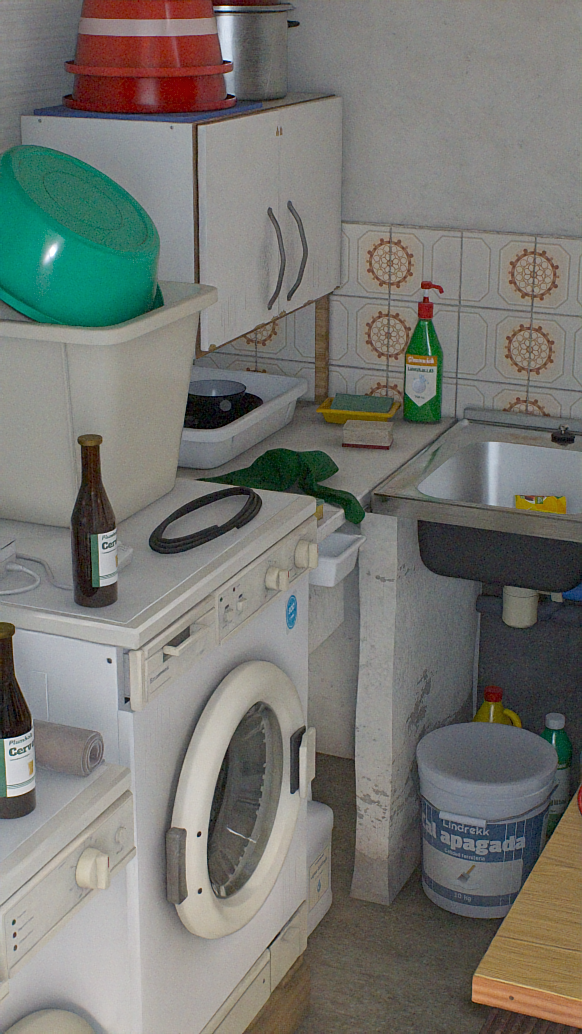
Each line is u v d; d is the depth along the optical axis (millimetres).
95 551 2151
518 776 3164
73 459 2406
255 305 3125
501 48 3245
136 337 2383
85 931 1986
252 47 3178
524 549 2965
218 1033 2573
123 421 2415
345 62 3379
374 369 3546
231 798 2646
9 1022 1860
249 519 2503
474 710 3703
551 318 3356
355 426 3287
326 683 3837
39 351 2354
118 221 2453
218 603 2329
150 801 2244
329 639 3798
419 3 3283
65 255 2334
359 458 3220
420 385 3421
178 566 2328
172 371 2525
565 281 3322
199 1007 2497
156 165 2880
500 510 2917
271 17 3187
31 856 1822
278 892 2742
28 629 2185
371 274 3481
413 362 3412
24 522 2502
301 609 2666
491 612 3560
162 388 2508
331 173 3383
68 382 2353
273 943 2749
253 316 3123
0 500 2498
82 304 2363
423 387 3420
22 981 1860
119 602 2201
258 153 3047
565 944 1438
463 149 3335
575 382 3376
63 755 1969
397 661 3140
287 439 3341
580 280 3309
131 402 2422
